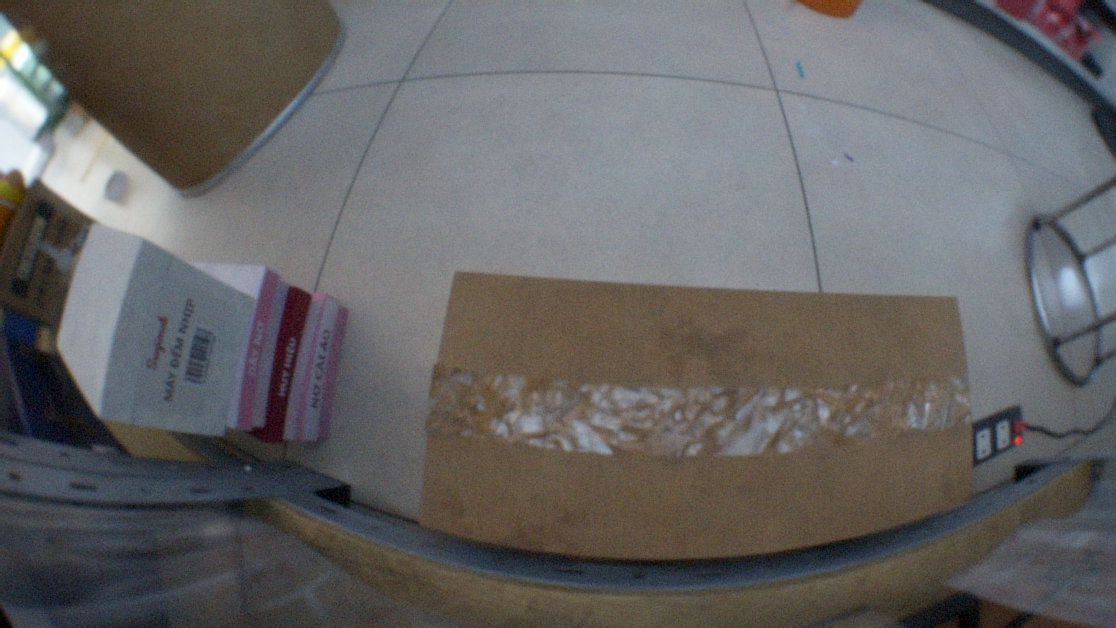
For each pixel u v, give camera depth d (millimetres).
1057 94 641
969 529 165
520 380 252
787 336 261
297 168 473
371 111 511
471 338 266
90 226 237
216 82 362
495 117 490
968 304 365
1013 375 317
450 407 242
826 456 223
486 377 253
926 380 237
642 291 278
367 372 353
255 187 465
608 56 539
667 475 225
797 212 423
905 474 209
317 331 321
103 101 211
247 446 307
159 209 467
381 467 313
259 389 240
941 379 236
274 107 487
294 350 285
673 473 226
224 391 204
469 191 441
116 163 578
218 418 193
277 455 307
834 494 210
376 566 180
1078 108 636
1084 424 255
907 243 404
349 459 314
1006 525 155
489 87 516
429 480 223
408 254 409
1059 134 540
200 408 176
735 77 520
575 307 274
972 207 428
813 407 237
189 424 162
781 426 234
